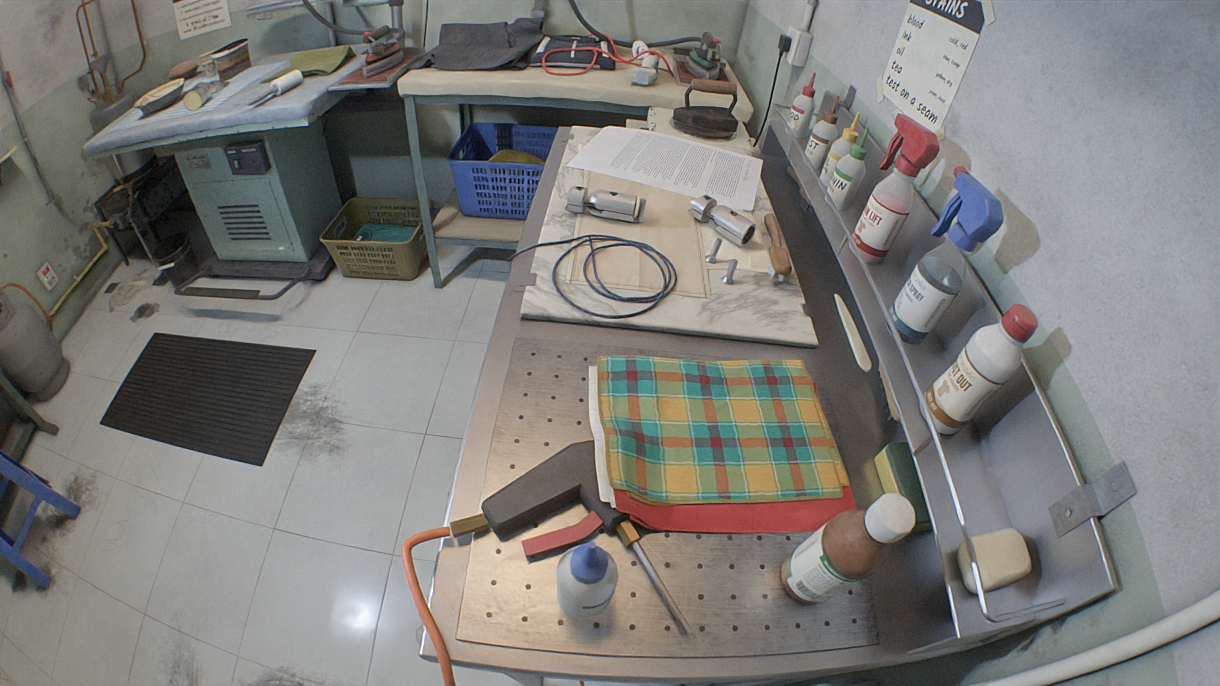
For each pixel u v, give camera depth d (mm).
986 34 403
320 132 1680
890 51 627
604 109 1313
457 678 1013
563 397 502
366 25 1515
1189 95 164
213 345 1541
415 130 1349
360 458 1363
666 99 1262
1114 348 279
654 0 1494
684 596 383
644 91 1250
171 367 1447
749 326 589
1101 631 237
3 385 880
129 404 1302
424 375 1593
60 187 1243
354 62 1345
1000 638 341
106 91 1210
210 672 857
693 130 1077
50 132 1073
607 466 426
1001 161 418
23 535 724
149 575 966
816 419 511
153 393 1359
